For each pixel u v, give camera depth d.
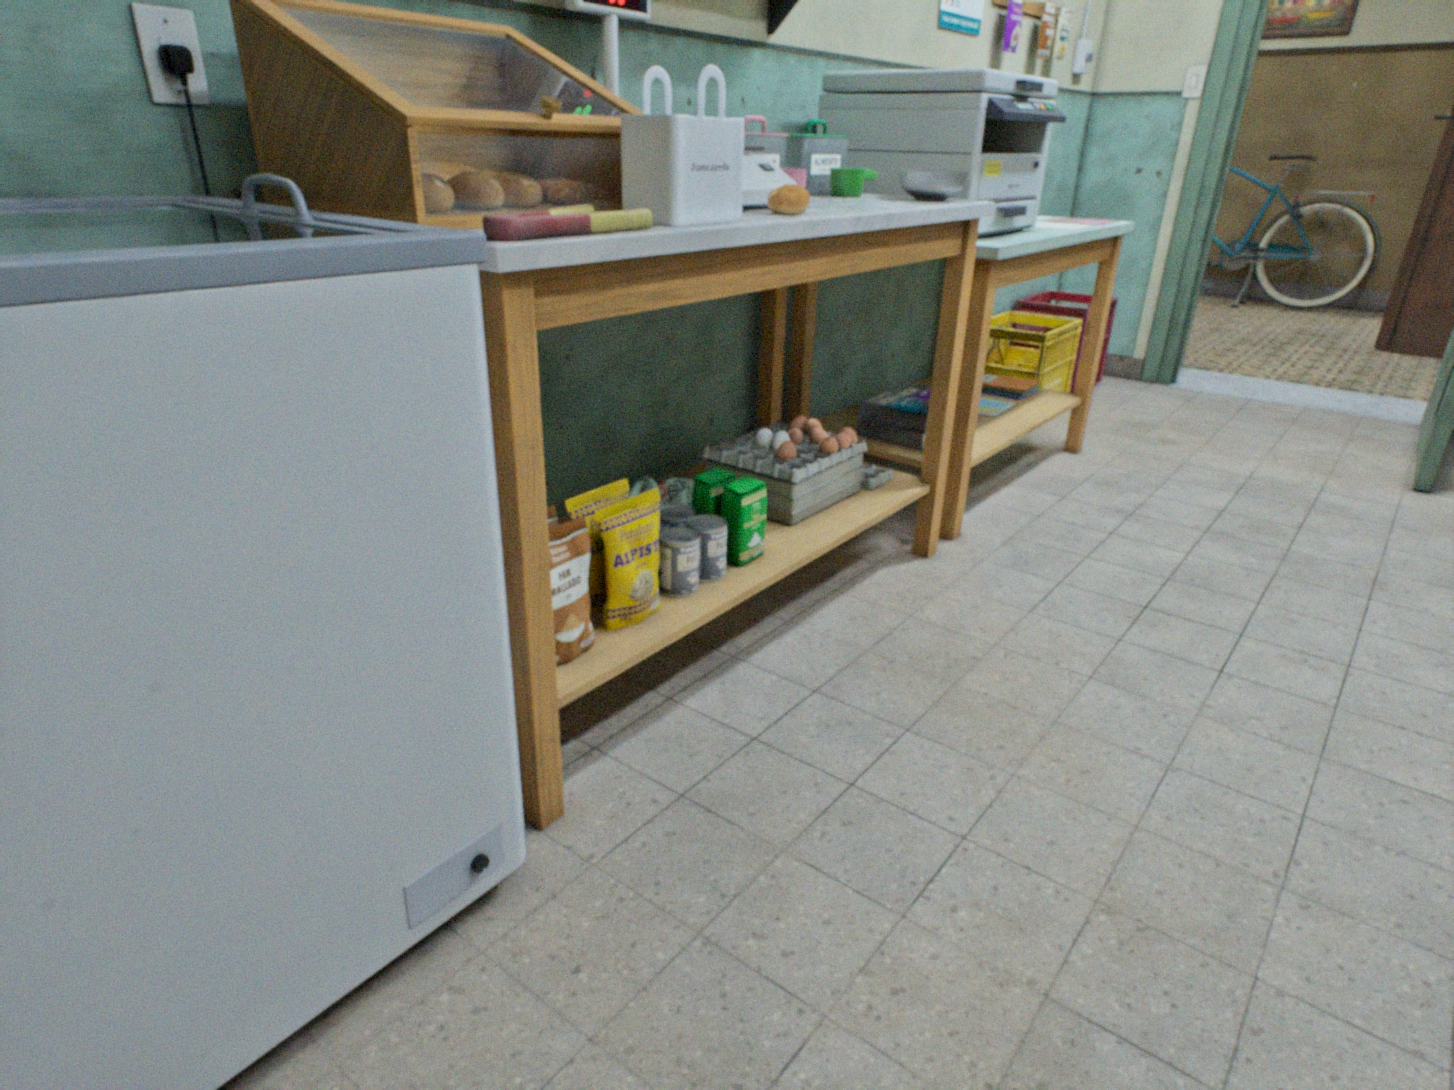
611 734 1.639
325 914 1.033
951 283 2.104
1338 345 5.108
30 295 0.671
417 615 1.021
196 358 0.770
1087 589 2.229
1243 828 1.461
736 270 1.444
